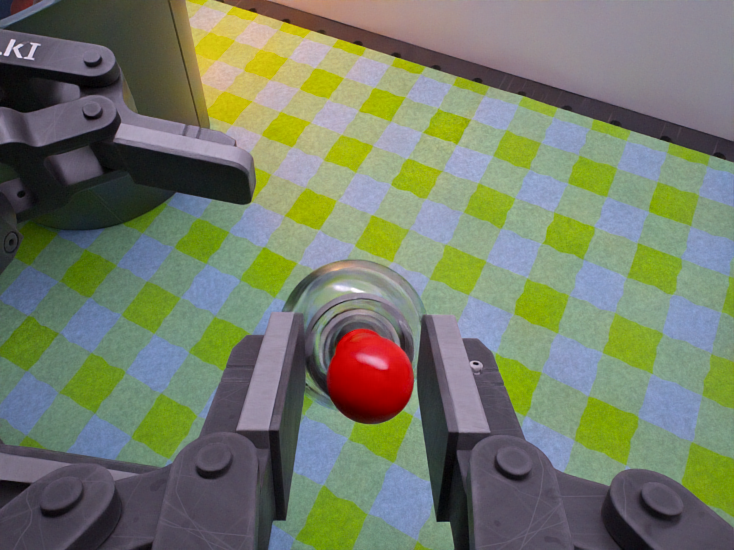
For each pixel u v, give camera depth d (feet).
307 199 1.633
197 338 1.429
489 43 1.797
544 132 1.712
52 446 1.309
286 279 1.501
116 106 0.482
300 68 1.919
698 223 1.517
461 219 1.560
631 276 1.444
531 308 1.419
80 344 1.436
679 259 1.462
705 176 1.595
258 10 2.109
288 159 1.715
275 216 1.609
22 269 1.565
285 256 1.537
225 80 1.910
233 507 0.211
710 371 1.312
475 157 1.676
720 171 1.601
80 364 1.410
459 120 1.757
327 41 1.982
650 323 1.380
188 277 1.520
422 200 1.605
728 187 1.571
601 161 1.643
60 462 0.350
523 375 1.331
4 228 0.447
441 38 1.876
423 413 0.352
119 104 0.483
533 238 1.519
